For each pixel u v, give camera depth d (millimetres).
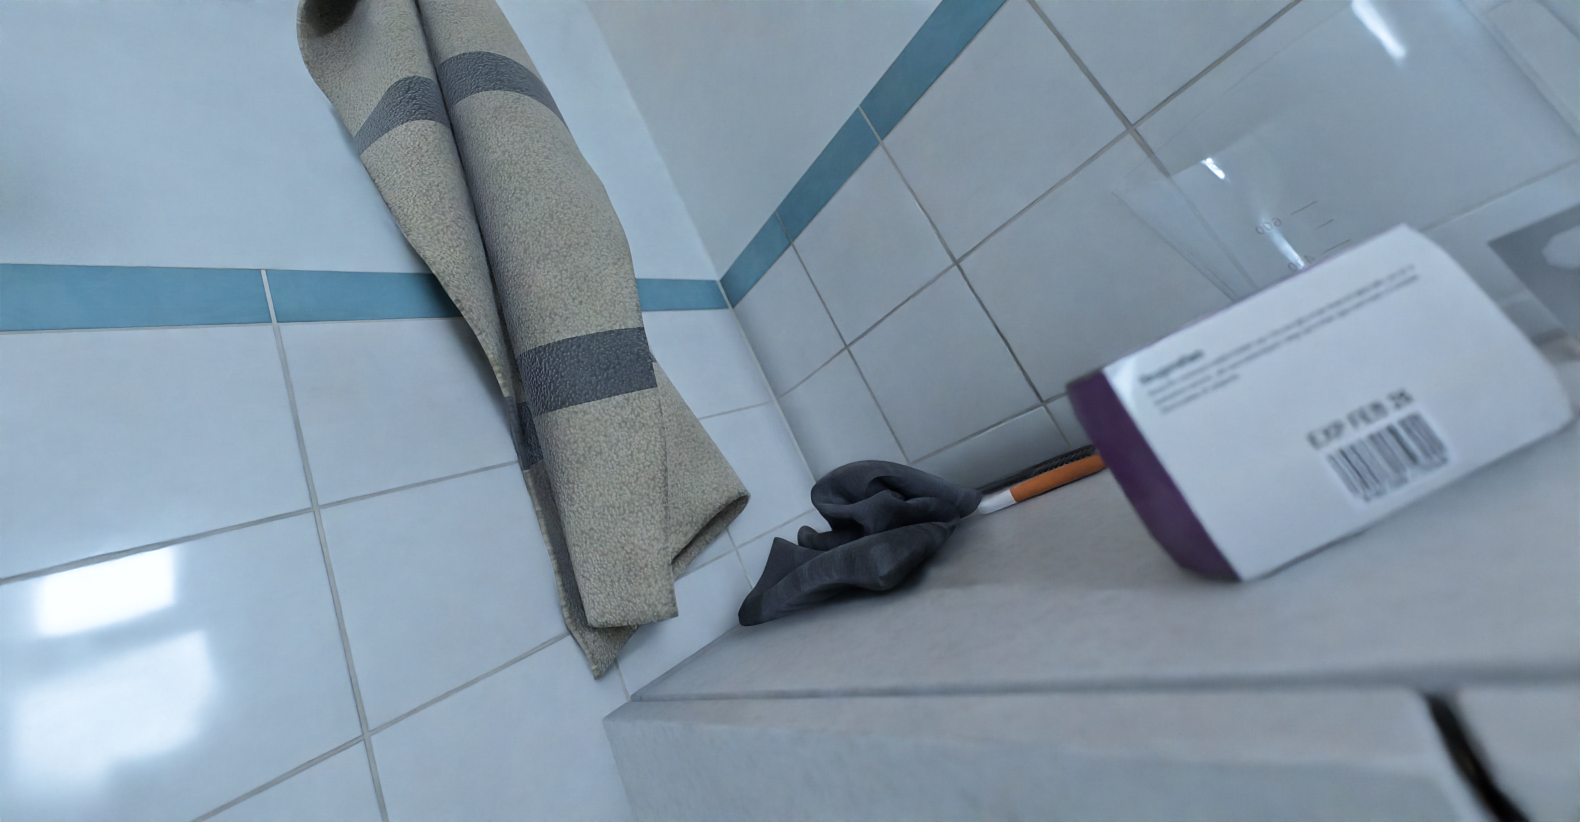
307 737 277
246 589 289
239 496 305
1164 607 117
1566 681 63
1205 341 121
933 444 493
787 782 157
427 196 342
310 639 295
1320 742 68
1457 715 69
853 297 532
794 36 545
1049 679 111
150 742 246
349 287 398
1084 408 134
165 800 241
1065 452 407
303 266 396
